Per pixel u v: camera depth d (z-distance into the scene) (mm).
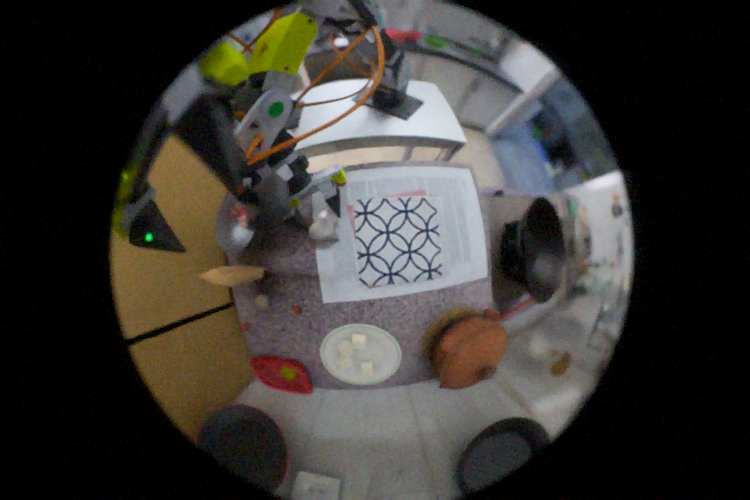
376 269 315
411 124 286
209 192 259
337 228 320
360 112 286
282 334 321
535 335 292
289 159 174
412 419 199
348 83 286
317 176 228
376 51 101
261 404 206
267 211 106
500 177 1162
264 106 78
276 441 97
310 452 103
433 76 579
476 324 220
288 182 196
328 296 320
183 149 118
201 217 240
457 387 194
